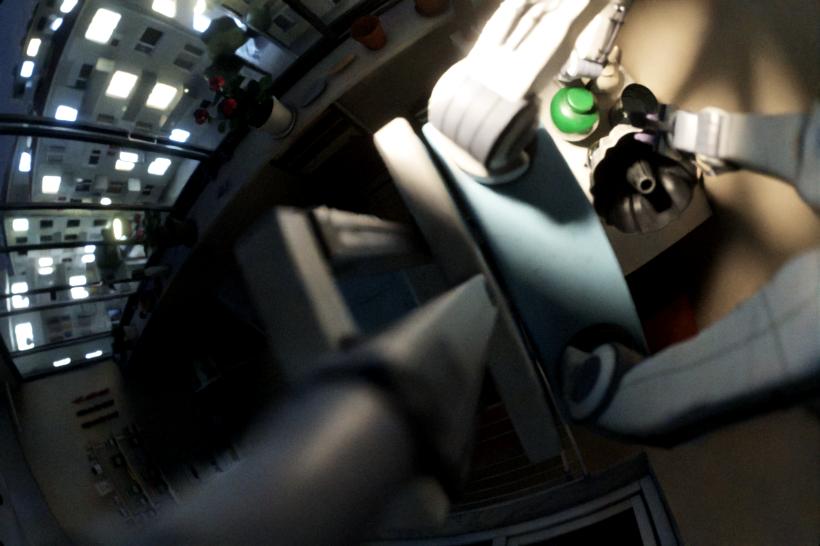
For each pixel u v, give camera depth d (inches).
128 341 69.13
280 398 92.68
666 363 6.90
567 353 14.46
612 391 9.36
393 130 14.44
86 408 58.27
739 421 3.83
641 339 13.68
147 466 70.06
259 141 40.39
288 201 67.95
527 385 13.21
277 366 91.30
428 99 57.40
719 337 4.98
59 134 15.12
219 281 85.35
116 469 56.70
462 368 4.95
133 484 59.47
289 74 35.59
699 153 8.35
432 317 5.16
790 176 2.76
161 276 55.03
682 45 13.82
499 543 29.97
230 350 100.21
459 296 7.48
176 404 98.98
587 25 8.47
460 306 7.05
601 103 27.47
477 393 11.87
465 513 34.83
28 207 16.26
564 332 15.31
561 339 15.39
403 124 14.32
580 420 10.68
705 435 5.14
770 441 10.75
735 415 3.48
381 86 46.78
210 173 44.86
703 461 17.86
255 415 99.42
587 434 39.29
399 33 31.47
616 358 10.30
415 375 3.46
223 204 44.14
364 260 9.88
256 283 6.95
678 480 18.68
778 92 6.11
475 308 8.48
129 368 85.91
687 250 33.63
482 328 8.13
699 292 33.89
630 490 25.42
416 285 46.51
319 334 6.37
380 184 73.45
